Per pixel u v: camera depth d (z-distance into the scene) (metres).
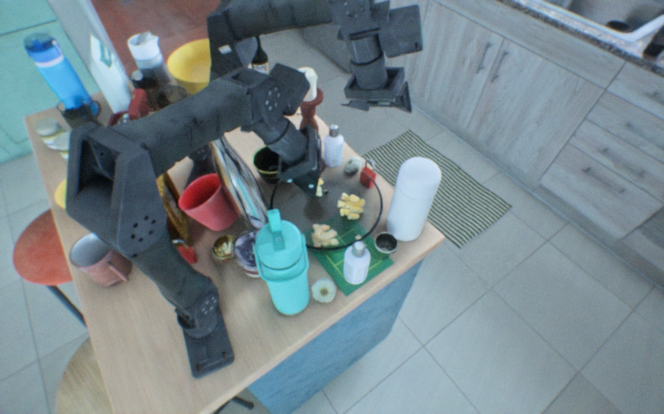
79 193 0.388
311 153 0.630
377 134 2.353
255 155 0.895
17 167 2.158
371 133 2.358
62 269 1.058
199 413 0.615
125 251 0.386
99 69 0.954
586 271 1.763
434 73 2.155
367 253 0.708
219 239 0.791
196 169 0.932
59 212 0.866
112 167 0.402
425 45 2.111
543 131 1.755
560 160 1.753
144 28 3.167
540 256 1.812
